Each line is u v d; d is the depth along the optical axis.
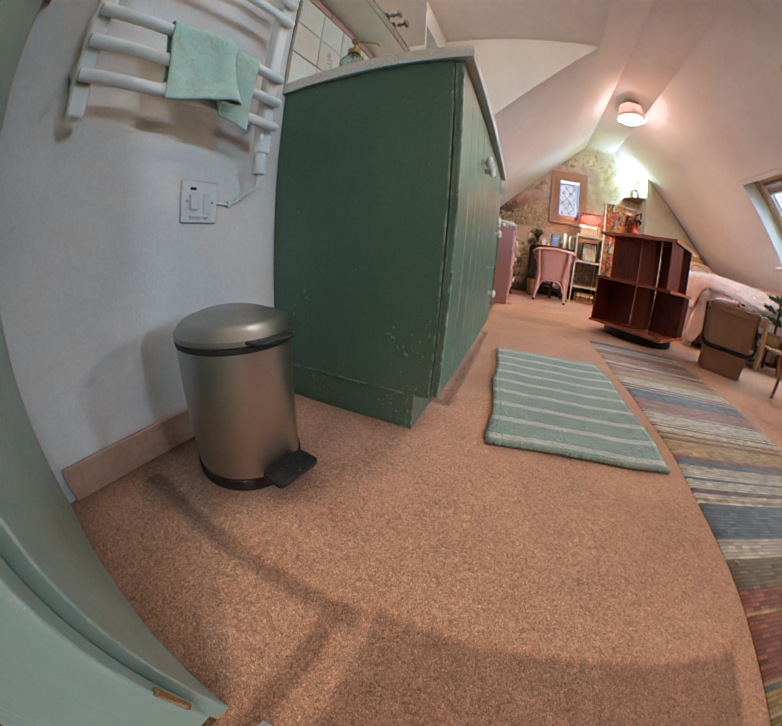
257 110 0.503
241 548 0.354
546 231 4.239
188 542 0.337
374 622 0.276
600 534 0.387
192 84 0.306
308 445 0.622
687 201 2.479
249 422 0.437
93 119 0.245
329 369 0.760
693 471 0.489
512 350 1.358
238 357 0.401
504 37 1.365
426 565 0.364
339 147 0.588
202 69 0.308
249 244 0.661
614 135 2.831
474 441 0.675
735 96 0.794
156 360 0.491
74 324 0.324
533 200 4.178
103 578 0.175
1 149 0.126
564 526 0.418
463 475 0.560
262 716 0.141
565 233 4.119
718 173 1.612
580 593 0.290
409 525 0.437
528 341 1.580
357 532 0.417
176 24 0.224
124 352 0.423
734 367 1.136
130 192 0.362
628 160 3.158
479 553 0.382
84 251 0.316
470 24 1.294
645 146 2.522
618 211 3.442
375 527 0.430
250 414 0.434
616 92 1.902
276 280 0.757
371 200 0.596
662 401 0.877
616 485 0.500
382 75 0.499
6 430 0.097
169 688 0.091
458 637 0.256
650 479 0.500
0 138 0.117
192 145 0.441
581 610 0.264
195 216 0.497
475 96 0.554
